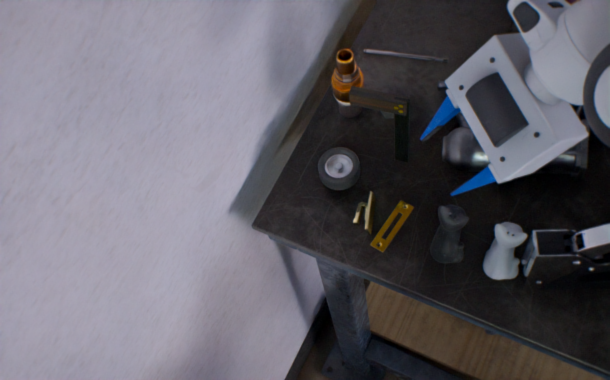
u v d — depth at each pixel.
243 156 1.054
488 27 1.143
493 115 0.774
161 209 0.888
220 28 0.863
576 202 0.992
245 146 1.048
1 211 0.635
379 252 0.996
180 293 1.026
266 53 1.002
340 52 1.004
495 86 0.776
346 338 1.592
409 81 1.118
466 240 0.987
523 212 0.995
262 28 0.964
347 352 1.701
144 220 0.860
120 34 0.696
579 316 0.923
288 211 1.042
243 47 0.934
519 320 0.929
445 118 0.877
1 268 0.662
